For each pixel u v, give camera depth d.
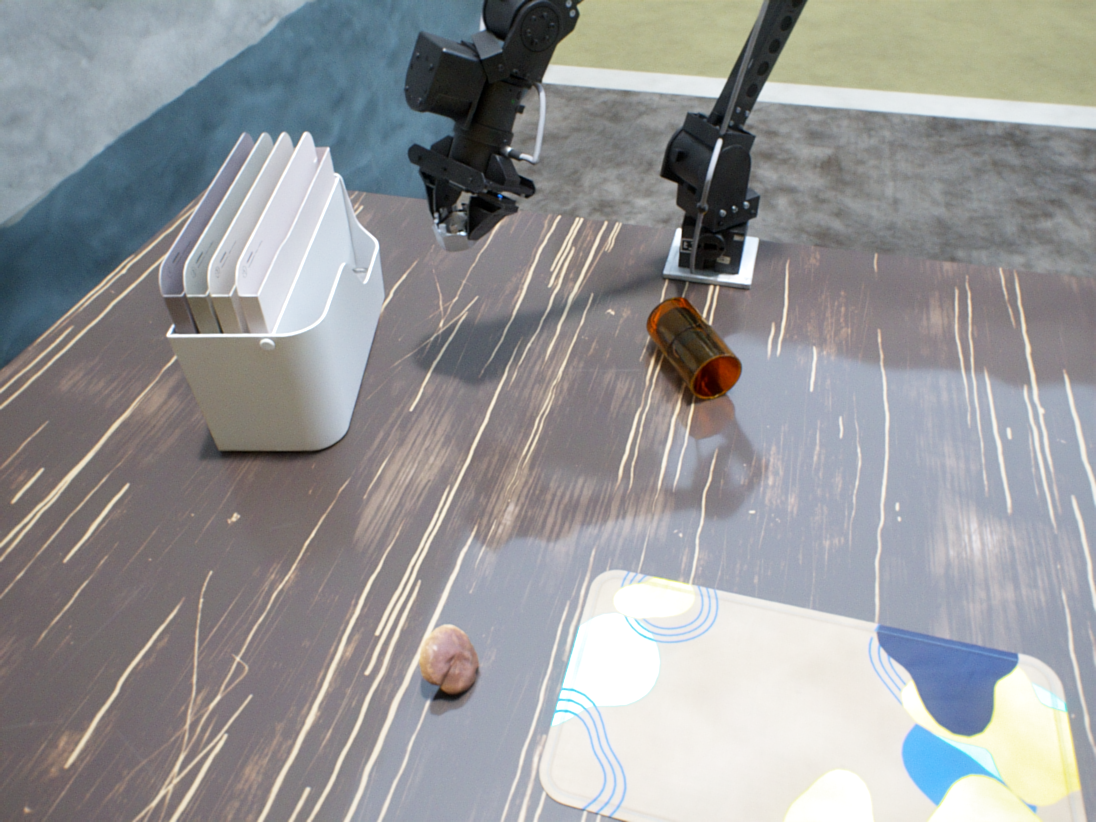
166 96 1.662
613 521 0.884
